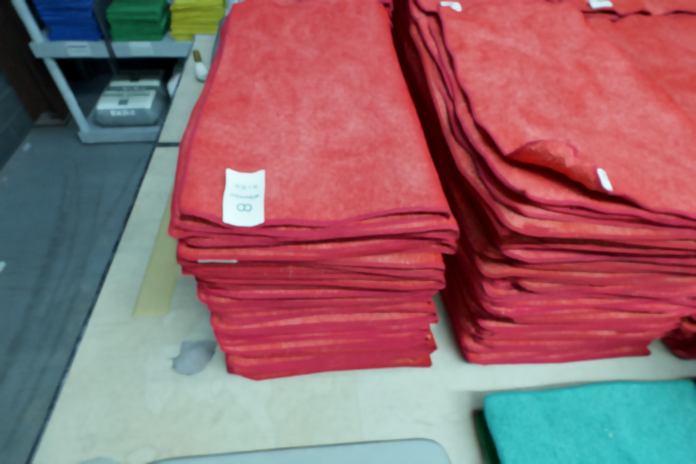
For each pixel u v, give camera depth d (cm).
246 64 42.7
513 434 37.6
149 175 66.6
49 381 139.6
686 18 61.0
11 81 218.1
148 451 40.0
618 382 40.5
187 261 31.3
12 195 198.1
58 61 260.6
